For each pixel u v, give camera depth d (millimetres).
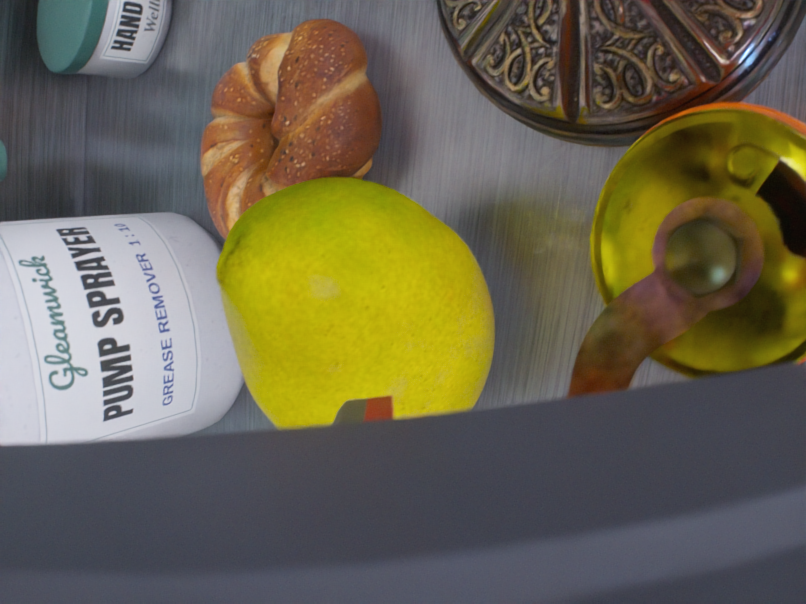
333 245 161
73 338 233
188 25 327
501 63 195
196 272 293
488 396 239
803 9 147
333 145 231
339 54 231
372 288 161
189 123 335
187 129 337
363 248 163
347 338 161
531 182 216
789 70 158
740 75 157
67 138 406
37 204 398
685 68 160
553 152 209
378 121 241
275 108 244
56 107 392
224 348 299
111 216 293
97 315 244
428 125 239
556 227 213
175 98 341
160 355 268
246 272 162
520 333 227
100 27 301
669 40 159
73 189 420
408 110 244
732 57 153
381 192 179
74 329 234
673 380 194
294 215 165
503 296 229
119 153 390
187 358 281
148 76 358
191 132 335
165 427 290
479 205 230
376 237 165
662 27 159
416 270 169
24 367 215
